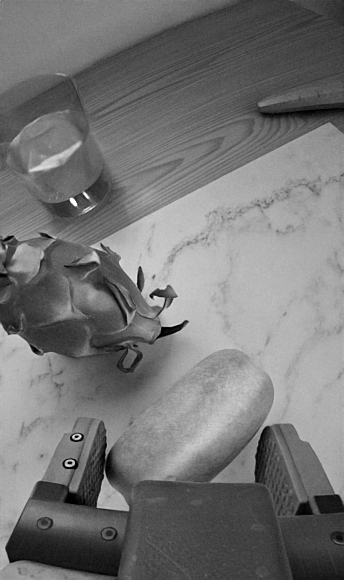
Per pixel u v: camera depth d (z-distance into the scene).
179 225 0.265
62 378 0.245
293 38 0.317
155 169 0.299
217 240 0.249
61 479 0.106
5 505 0.216
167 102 0.332
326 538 0.065
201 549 0.052
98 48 0.426
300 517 0.073
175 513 0.061
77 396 0.236
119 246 0.276
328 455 0.164
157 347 0.231
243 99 0.301
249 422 0.120
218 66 0.333
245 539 0.052
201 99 0.319
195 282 0.241
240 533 0.054
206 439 0.117
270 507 0.059
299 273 0.216
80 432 0.131
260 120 0.283
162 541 0.055
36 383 0.250
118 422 0.218
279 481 0.104
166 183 0.288
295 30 0.322
